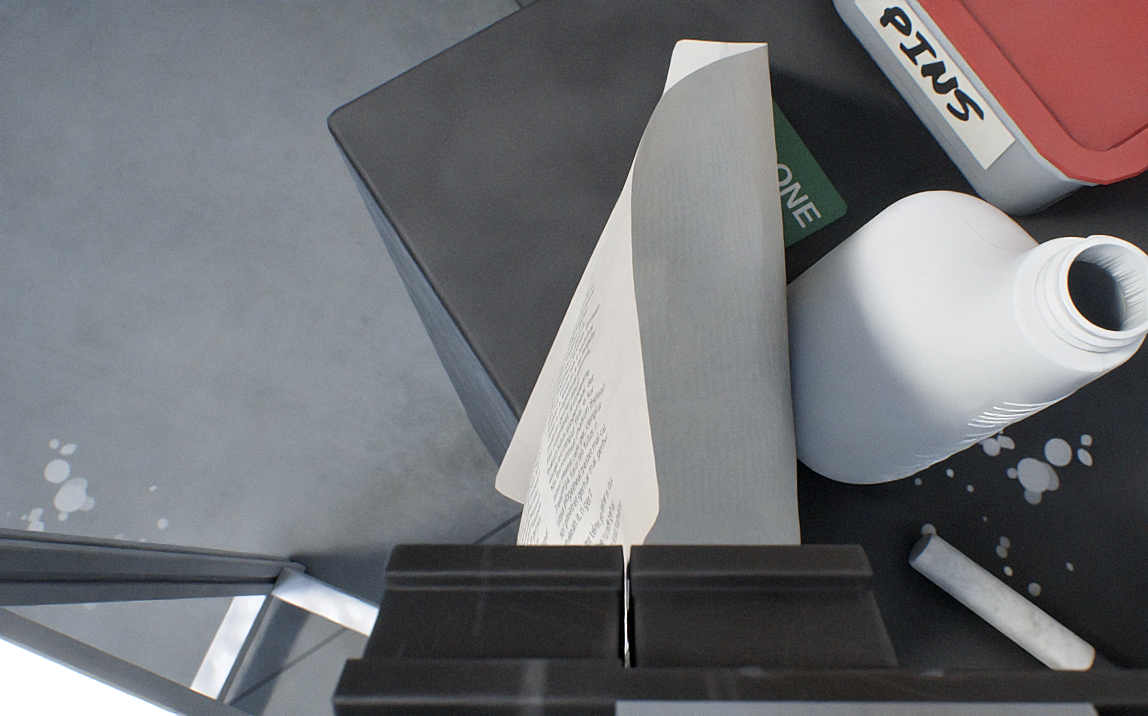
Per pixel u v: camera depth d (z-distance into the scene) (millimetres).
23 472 1315
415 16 1506
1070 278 279
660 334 312
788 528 361
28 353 1353
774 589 99
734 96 308
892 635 390
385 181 422
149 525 1309
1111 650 393
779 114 438
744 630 93
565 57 440
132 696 387
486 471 1351
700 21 449
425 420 1363
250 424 1347
